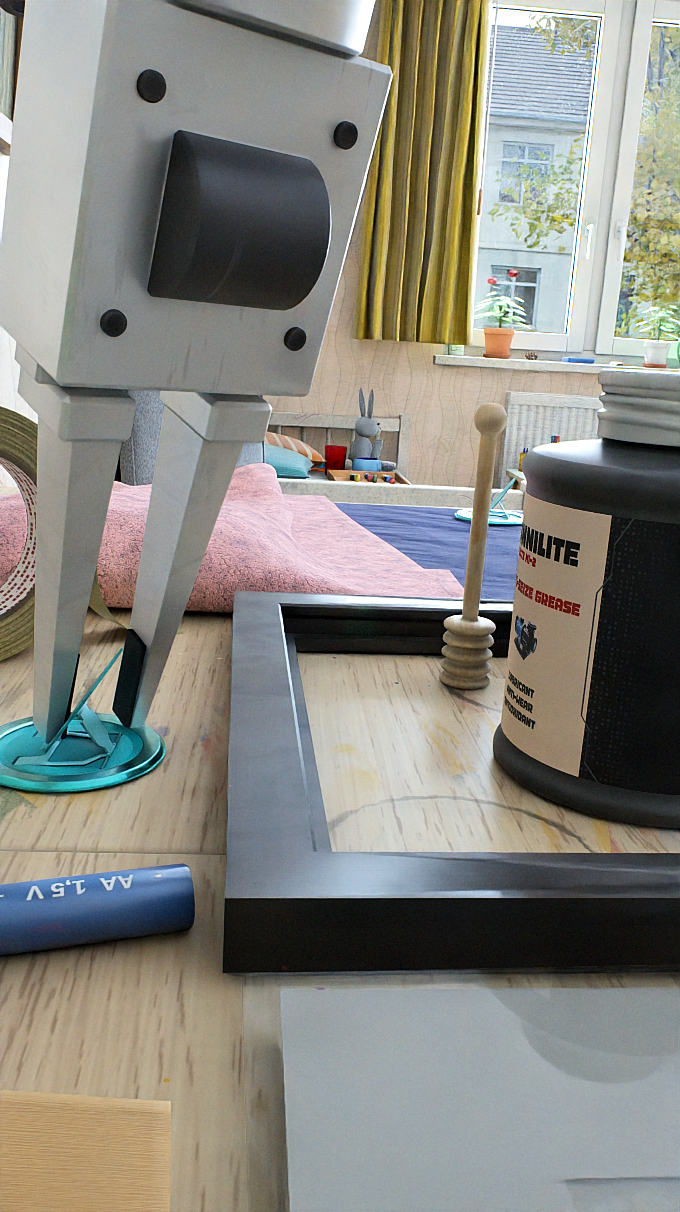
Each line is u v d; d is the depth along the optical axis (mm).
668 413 276
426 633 433
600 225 4060
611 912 208
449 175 3679
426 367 3958
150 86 201
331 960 204
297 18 202
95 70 197
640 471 264
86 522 265
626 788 282
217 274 218
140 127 206
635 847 271
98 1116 67
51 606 280
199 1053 183
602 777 285
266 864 212
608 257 4073
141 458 1525
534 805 293
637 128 3955
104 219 212
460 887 207
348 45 215
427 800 292
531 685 299
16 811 271
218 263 216
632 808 282
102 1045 184
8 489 801
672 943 211
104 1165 63
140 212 216
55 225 219
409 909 203
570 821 284
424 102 3601
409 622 431
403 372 3957
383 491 2007
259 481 756
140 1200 61
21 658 395
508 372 3987
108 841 258
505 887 208
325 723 347
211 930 222
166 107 207
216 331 242
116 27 193
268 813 235
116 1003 196
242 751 269
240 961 202
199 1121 167
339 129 230
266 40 211
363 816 280
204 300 229
